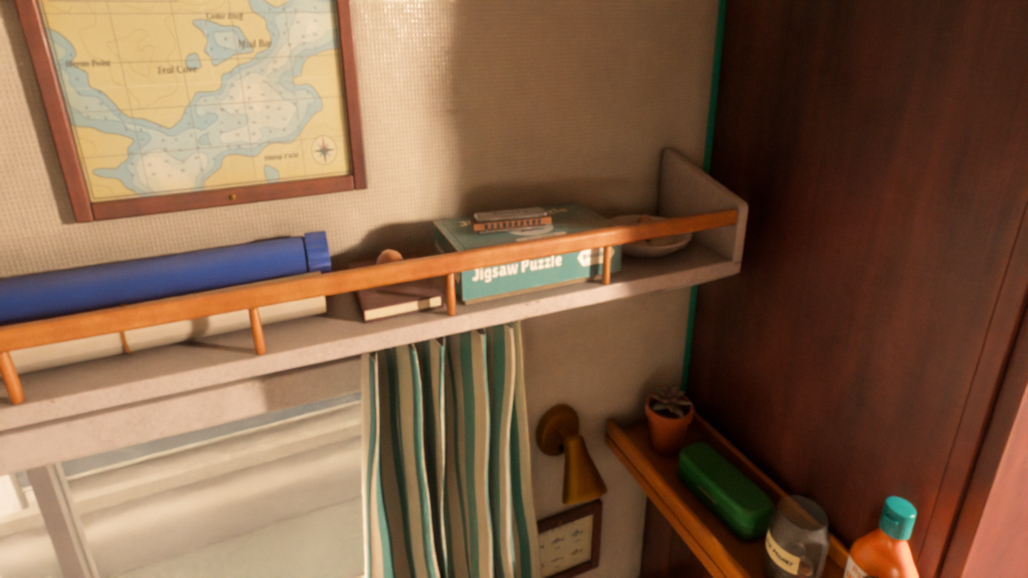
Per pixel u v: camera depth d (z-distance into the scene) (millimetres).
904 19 612
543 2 744
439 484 790
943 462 634
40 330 475
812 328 781
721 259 773
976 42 552
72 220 612
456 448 856
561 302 678
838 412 758
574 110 809
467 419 787
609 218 890
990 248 563
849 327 726
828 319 755
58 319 483
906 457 675
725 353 959
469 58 728
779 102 784
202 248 672
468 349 743
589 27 779
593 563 1108
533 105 783
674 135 890
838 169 711
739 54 841
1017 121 529
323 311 626
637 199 900
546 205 839
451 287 618
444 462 804
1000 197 550
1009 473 609
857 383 725
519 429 860
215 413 723
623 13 793
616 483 1083
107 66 579
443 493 825
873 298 689
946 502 637
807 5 722
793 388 827
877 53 645
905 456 676
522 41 749
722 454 959
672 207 881
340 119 685
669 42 836
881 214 665
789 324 819
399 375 723
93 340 534
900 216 644
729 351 949
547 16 752
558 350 930
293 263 643
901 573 611
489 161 783
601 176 861
